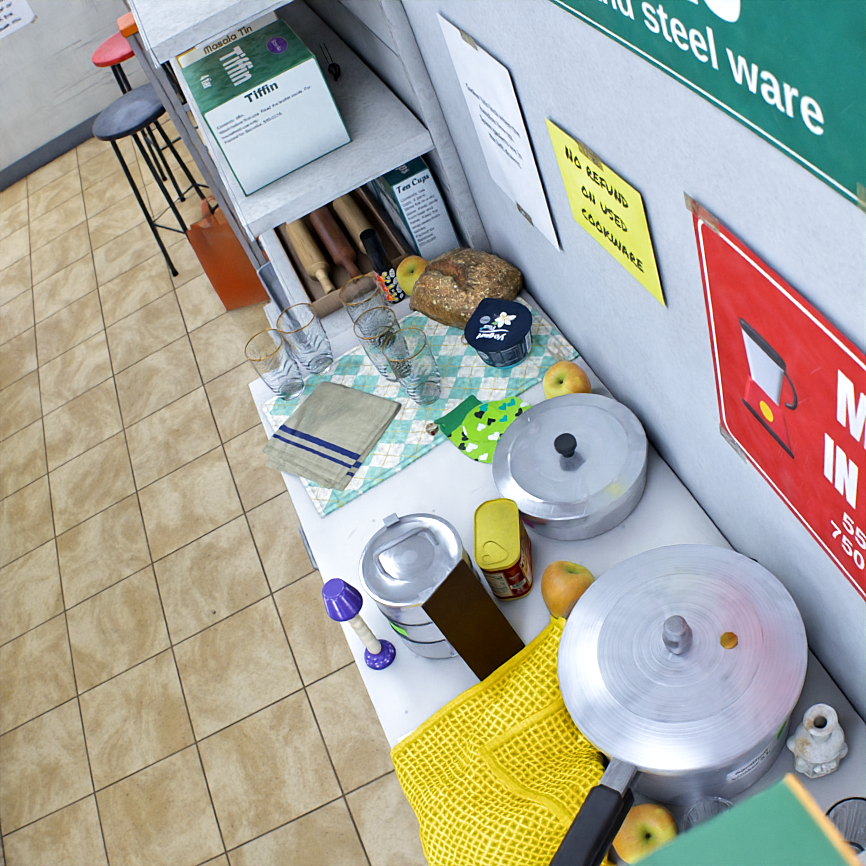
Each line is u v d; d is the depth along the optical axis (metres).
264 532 2.604
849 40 0.448
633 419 1.254
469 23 1.089
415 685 1.180
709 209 0.744
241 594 2.491
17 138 4.591
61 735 2.372
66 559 2.785
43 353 3.550
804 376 0.718
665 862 0.240
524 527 1.227
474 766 1.030
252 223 1.489
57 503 2.961
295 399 1.579
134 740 2.296
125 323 3.484
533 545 1.258
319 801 2.046
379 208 1.938
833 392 0.682
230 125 1.452
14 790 2.301
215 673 2.354
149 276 3.639
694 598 0.941
